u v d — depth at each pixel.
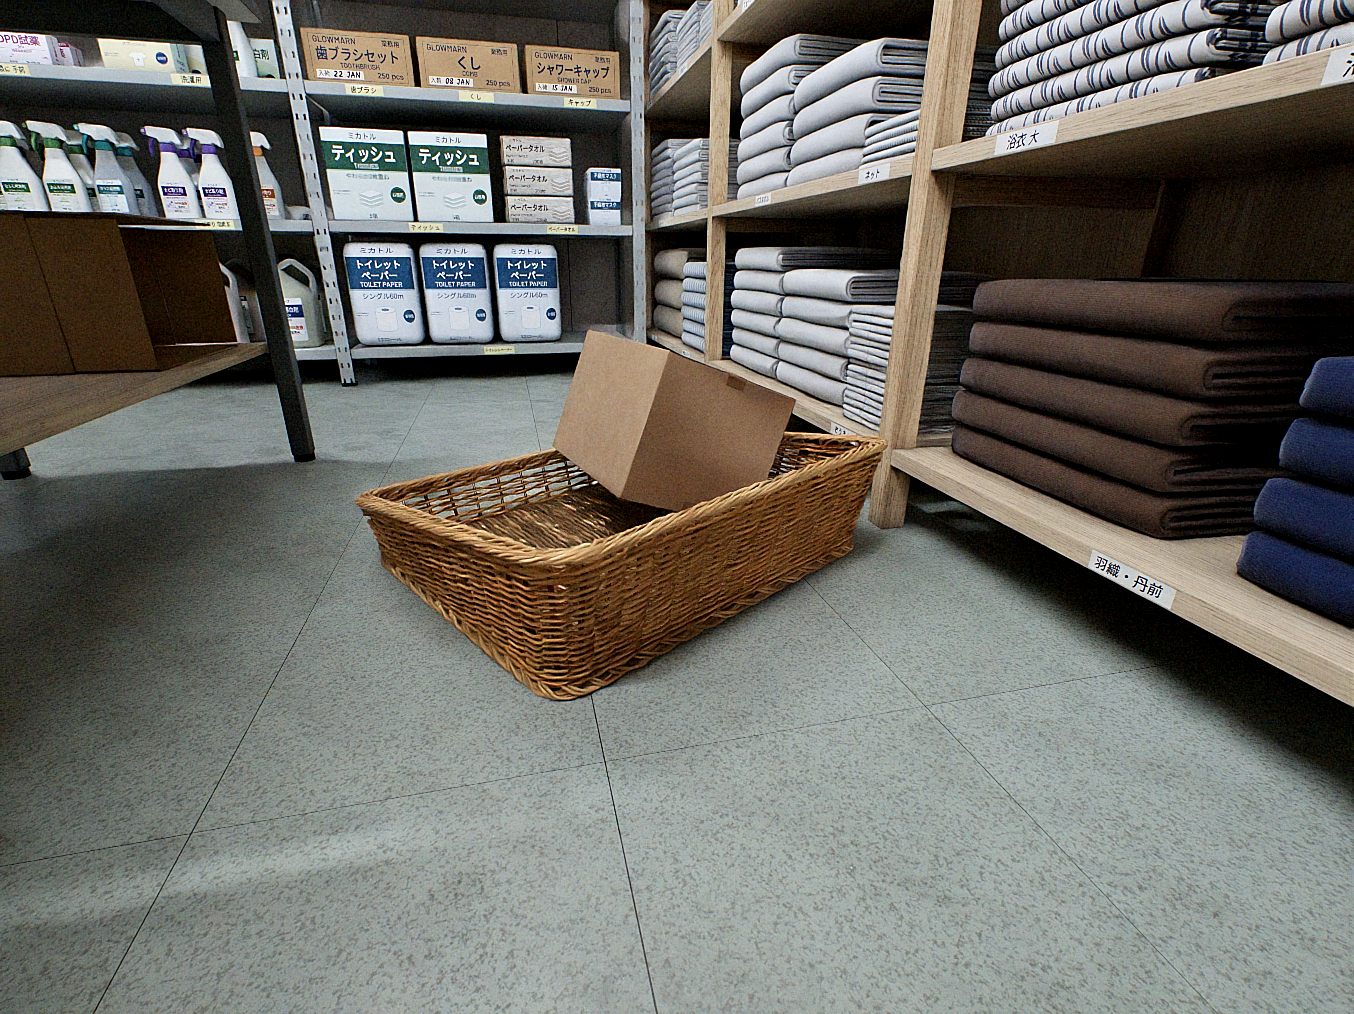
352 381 2.106
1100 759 0.532
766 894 0.417
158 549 0.909
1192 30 0.543
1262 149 0.642
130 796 0.491
